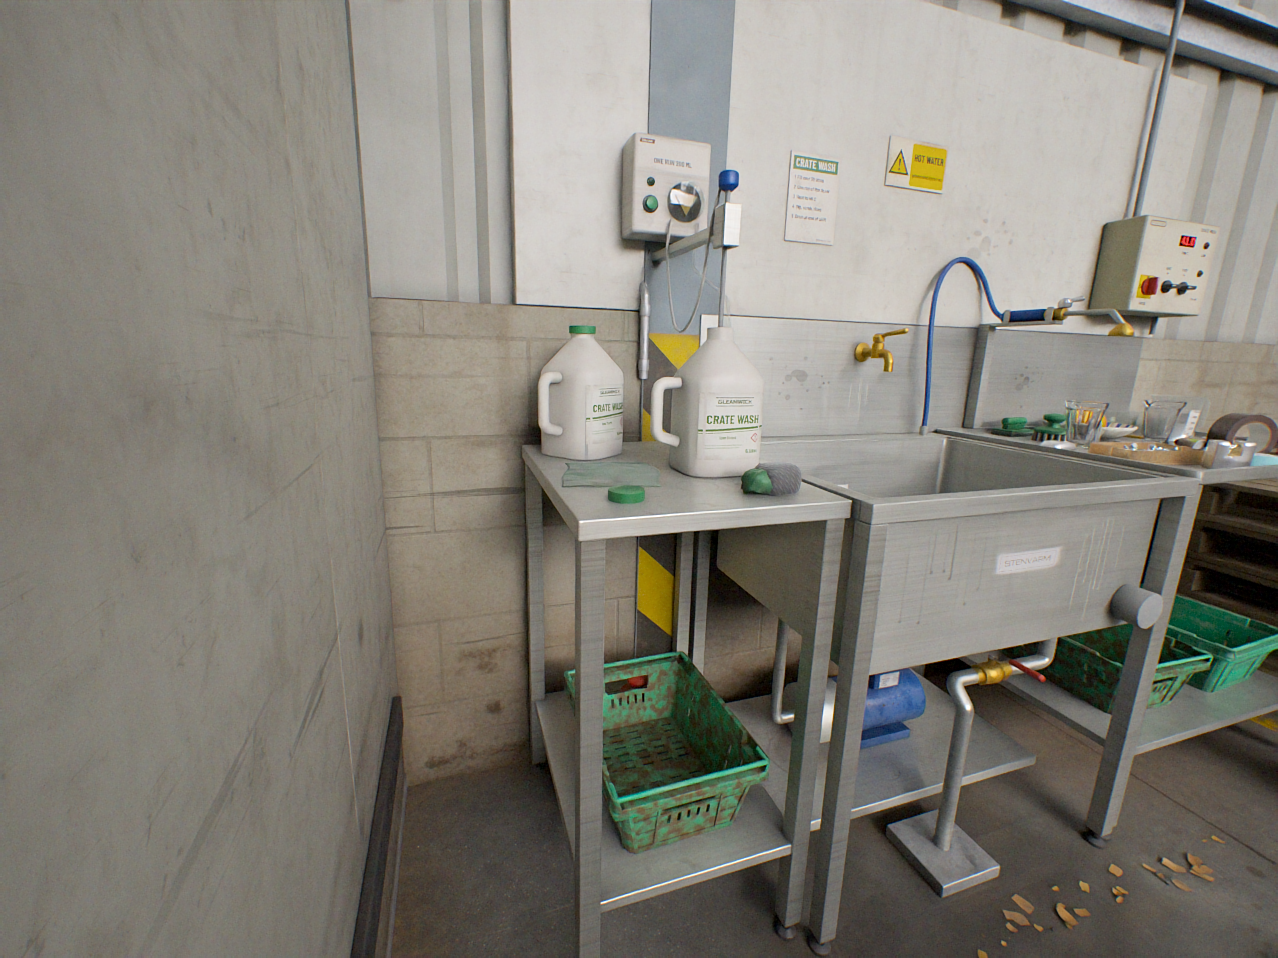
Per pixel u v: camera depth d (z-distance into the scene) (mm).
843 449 1470
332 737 661
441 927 1049
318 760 595
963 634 995
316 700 599
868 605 863
